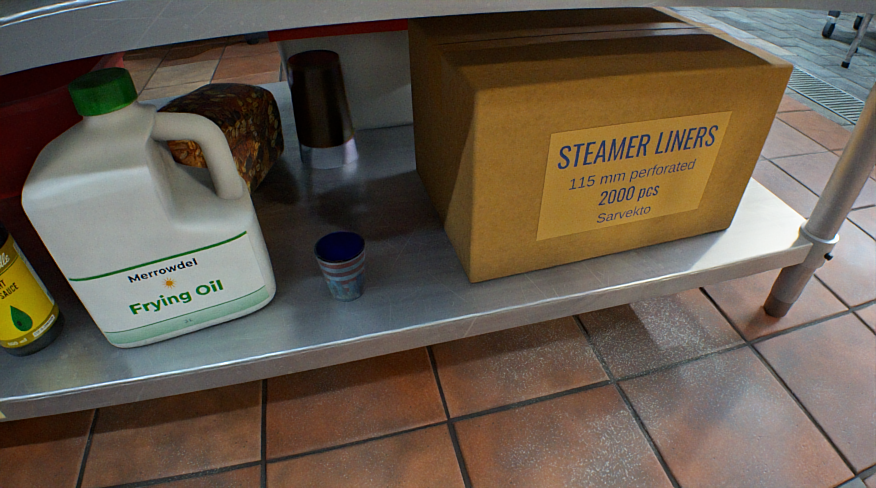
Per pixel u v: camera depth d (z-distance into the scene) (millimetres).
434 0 279
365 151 728
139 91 1322
